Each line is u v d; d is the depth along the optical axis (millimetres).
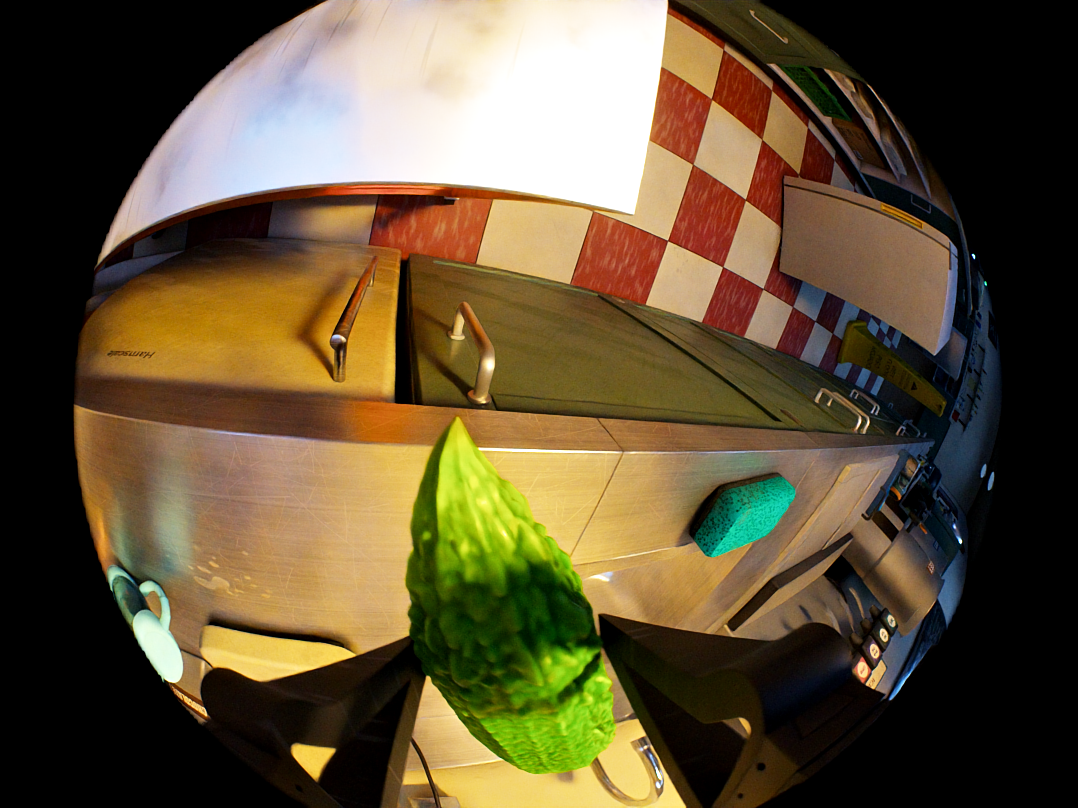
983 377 2537
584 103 144
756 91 864
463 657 67
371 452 169
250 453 145
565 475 222
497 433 207
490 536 68
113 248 68
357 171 132
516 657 67
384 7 77
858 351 1790
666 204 1067
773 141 1012
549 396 332
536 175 161
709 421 376
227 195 109
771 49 553
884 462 588
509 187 161
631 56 131
